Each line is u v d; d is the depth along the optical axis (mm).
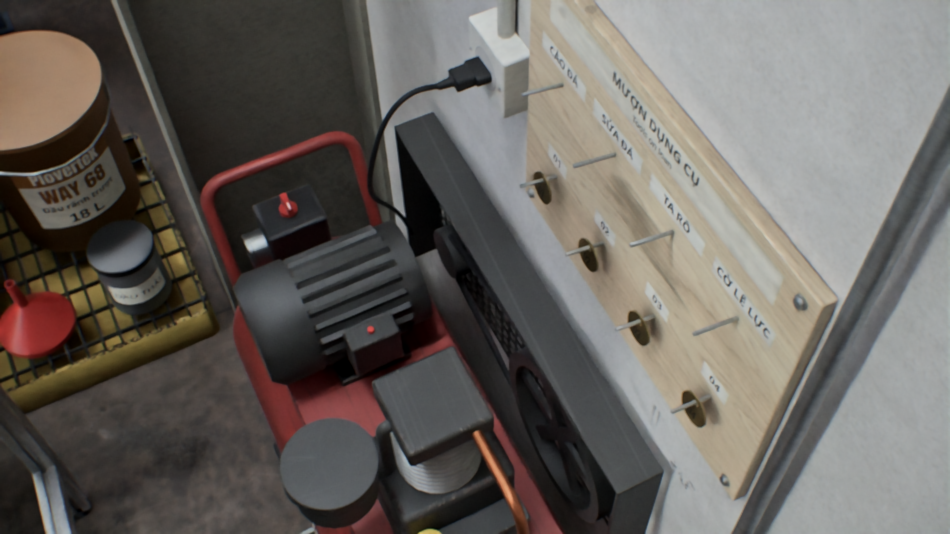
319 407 1607
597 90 980
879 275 663
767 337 861
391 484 1355
